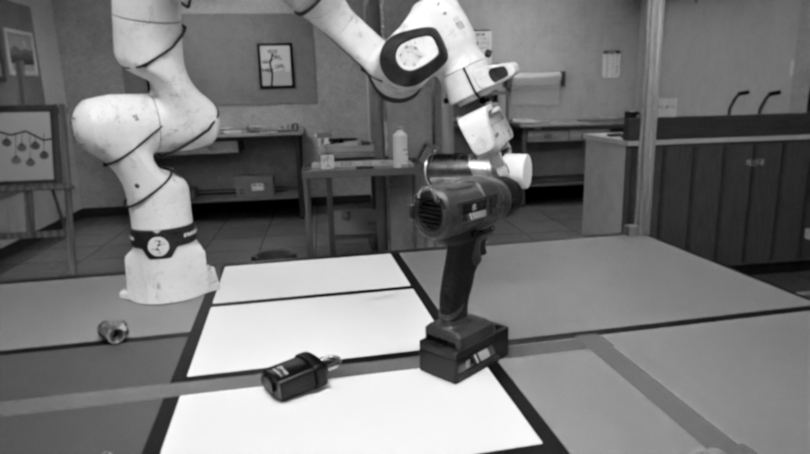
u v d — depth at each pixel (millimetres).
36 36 5333
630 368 827
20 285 1249
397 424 701
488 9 6345
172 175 1123
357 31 1060
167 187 1096
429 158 1092
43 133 3998
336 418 717
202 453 653
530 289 1158
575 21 6523
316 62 6181
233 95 6110
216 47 5985
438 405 742
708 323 977
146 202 1088
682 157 3558
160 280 1117
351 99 6319
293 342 937
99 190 6112
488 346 834
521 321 1001
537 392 768
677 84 6010
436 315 1036
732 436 664
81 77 5857
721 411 714
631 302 1078
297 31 6075
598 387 777
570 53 6591
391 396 766
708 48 5500
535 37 6490
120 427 707
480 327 818
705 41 5537
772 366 825
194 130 1114
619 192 3613
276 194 5933
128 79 5919
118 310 1092
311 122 6304
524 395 761
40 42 5403
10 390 802
